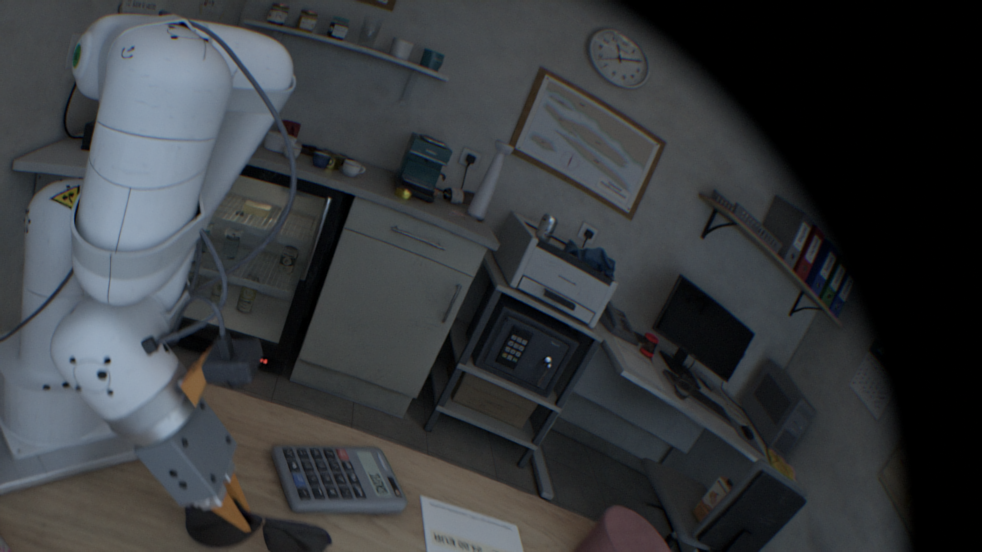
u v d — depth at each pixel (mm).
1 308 1121
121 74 260
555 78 1618
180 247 370
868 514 1492
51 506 608
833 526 1741
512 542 748
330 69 1856
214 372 435
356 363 2326
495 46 1597
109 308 420
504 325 2110
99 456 651
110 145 297
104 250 350
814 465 1918
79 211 346
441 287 2017
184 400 479
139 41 251
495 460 2535
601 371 2430
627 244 2086
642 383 1889
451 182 2134
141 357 438
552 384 2248
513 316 2082
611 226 2052
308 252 1970
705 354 2084
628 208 1945
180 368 474
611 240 2102
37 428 618
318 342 2291
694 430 2482
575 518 830
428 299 2064
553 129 1805
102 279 367
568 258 1839
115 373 435
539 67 1609
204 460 513
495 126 1886
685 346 2099
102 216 334
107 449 661
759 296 1968
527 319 2076
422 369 2284
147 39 251
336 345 2285
